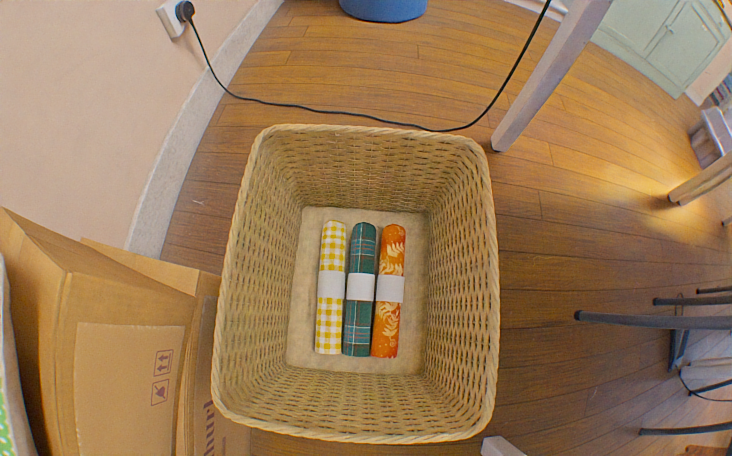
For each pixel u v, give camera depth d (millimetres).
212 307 285
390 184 441
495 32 807
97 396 99
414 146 348
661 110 766
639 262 488
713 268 447
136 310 156
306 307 466
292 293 476
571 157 601
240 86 676
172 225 527
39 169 189
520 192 558
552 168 585
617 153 619
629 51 814
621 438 305
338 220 526
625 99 739
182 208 542
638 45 744
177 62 458
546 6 244
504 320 460
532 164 587
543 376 411
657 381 347
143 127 412
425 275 488
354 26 780
